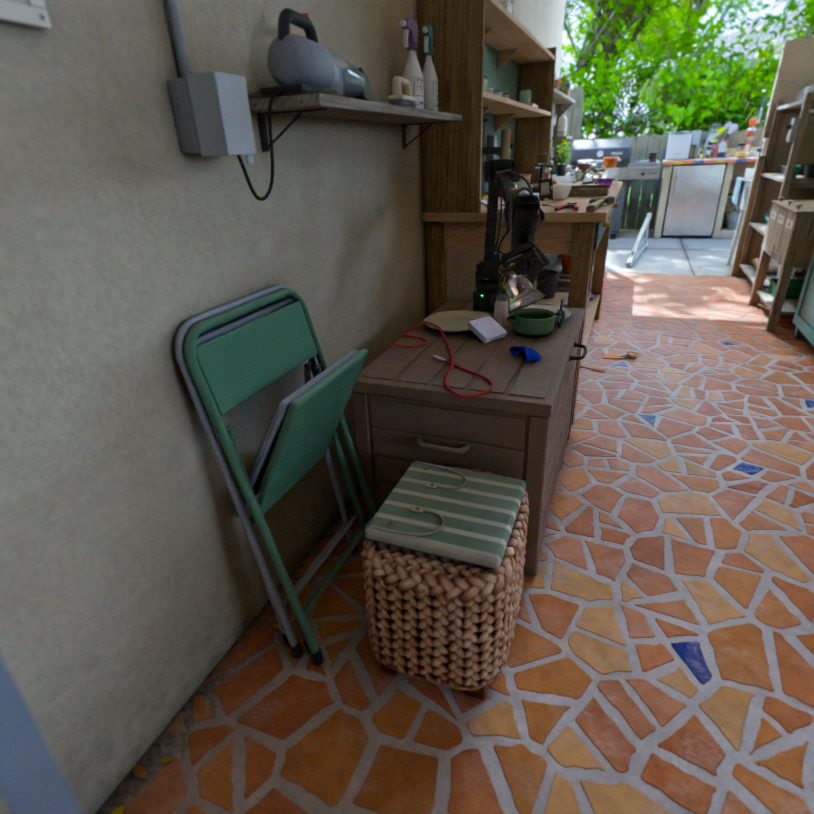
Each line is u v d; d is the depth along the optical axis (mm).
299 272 1422
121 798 1046
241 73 1130
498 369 1498
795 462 2019
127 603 1026
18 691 378
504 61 2876
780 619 1368
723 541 1638
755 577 1500
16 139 743
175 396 1071
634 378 2797
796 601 1419
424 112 1572
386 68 1739
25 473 812
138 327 967
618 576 1523
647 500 1840
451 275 2678
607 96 8311
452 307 2110
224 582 1294
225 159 1117
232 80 953
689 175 6392
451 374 1478
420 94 1731
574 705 1179
